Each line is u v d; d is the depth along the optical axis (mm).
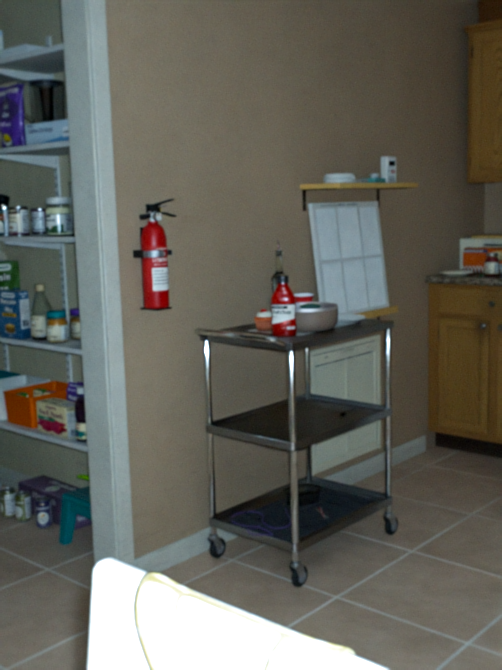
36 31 3423
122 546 2881
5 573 3058
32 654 2495
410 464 4182
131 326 2850
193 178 3008
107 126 2688
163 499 3028
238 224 3204
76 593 2882
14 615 2739
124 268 2806
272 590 2863
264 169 3289
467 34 4387
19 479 3946
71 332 3234
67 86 2719
